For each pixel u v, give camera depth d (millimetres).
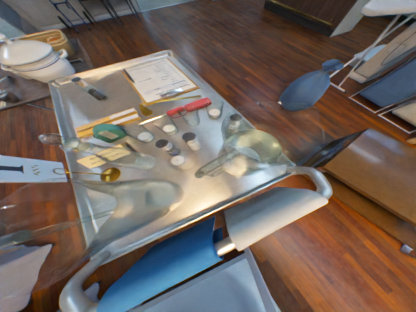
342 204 1030
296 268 871
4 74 643
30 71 488
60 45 627
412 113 1190
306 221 987
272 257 900
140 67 492
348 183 699
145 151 342
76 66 654
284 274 860
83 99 433
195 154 334
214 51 1992
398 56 1206
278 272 865
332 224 973
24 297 811
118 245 254
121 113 385
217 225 993
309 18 2118
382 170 710
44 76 515
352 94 1528
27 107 1596
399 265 862
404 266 859
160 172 316
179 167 320
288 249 917
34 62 468
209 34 2214
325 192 214
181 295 669
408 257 879
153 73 474
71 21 2368
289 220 194
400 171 705
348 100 1490
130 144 352
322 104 1476
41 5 2164
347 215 996
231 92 1602
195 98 419
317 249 912
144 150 343
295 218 196
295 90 1189
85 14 2328
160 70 480
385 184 679
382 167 717
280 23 2304
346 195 912
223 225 992
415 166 714
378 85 1259
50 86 439
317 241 931
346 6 1742
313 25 2132
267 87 1621
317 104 1479
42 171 192
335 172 713
